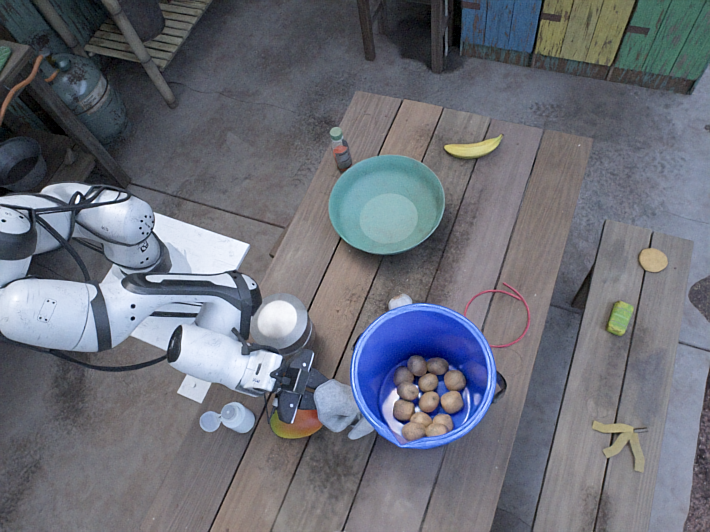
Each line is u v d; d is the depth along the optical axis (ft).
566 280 6.927
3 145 7.682
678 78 7.766
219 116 8.993
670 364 4.930
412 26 9.322
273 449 4.099
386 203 4.923
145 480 6.515
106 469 6.637
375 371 3.904
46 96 6.809
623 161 7.590
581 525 4.462
